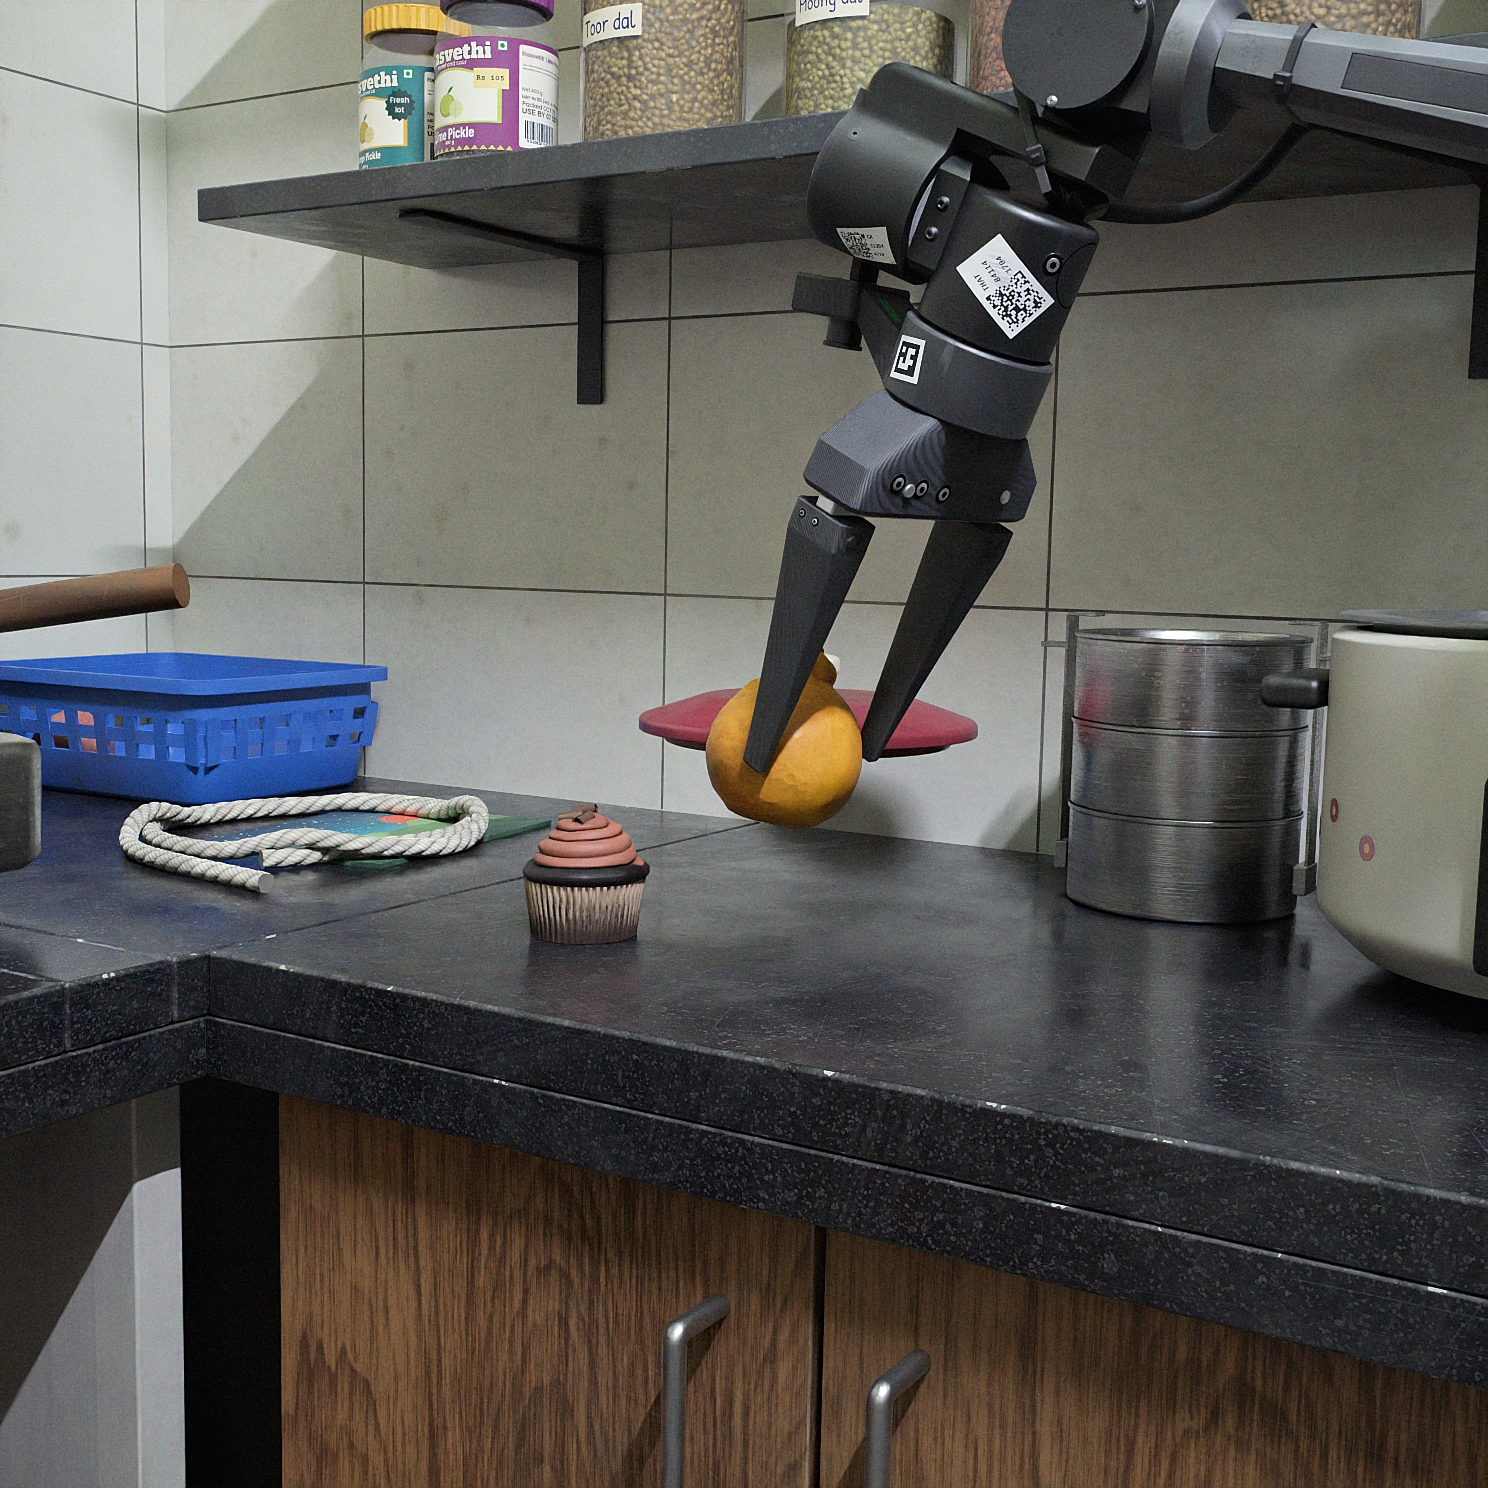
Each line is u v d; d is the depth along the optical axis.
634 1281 0.771
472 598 1.425
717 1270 0.747
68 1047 0.797
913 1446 0.705
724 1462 0.754
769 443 1.270
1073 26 0.651
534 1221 0.797
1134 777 0.970
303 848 1.080
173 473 1.592
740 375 1.278
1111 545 1.145
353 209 1.162
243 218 1.204
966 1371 0.690
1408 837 0.773
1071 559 1.160
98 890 0.998
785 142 0.979
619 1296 0.776
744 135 0.992
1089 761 0.995
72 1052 0.799
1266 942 0.927
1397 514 1.052
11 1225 0.942
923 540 1.214
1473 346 1.018
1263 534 1.094
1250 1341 0.629
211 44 1.523
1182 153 0.949
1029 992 0.812
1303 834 1.097
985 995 0.804
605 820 0.906
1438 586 1.044
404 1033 0.796
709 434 1.296
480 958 0.855
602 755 1.371
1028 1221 0.644
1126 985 0.828
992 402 0.695
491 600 1.415
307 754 1.374
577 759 1.384
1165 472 1.123
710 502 1.300
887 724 0.807
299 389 1.504
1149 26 0.640
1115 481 1.140
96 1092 0.811
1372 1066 0.705
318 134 1.468
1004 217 0.671
